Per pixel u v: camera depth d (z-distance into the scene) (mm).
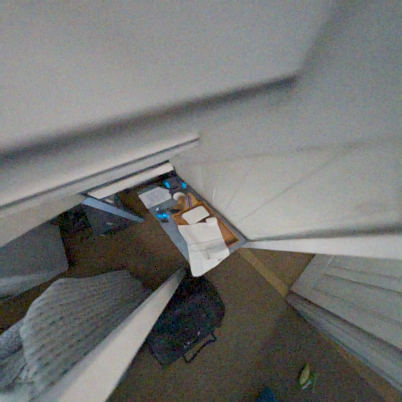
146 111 106
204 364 1046
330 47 126
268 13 89
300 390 964
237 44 95
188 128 136
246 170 407
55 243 1445
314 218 328
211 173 628
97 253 1555
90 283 962
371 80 121
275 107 196
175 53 82
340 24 114
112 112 91
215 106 132
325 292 1018
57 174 107
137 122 105
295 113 182
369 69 118
